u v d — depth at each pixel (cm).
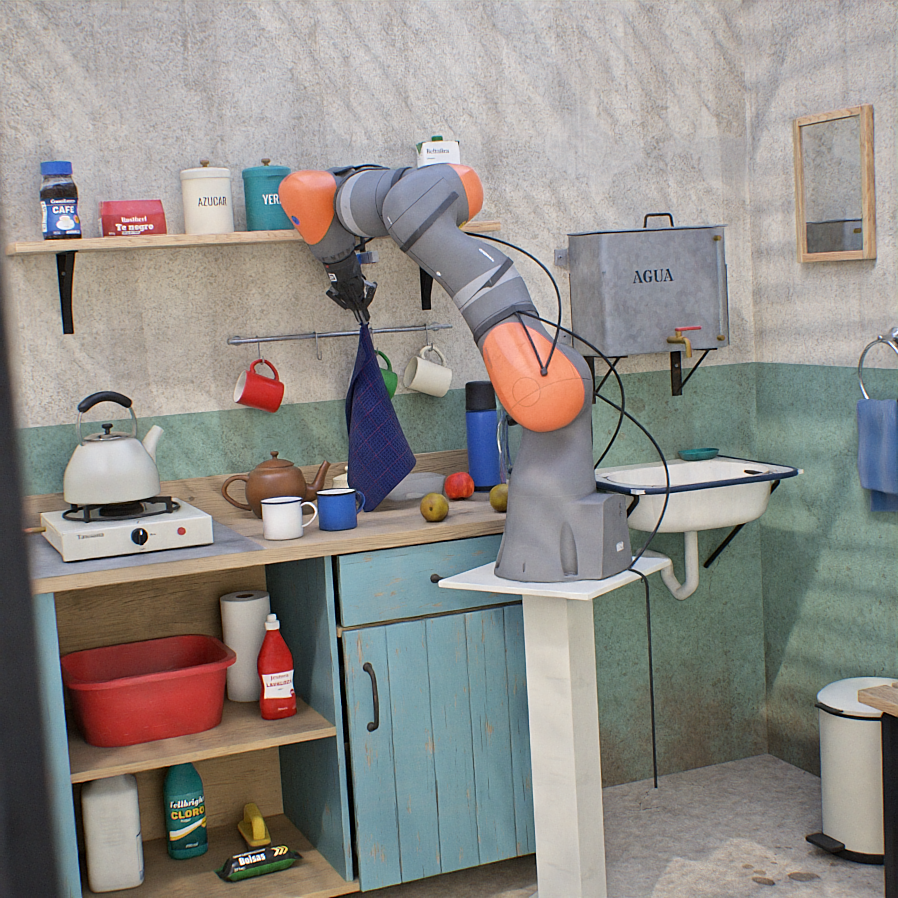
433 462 360.6
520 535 277.0
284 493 325.3
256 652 327.3
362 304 325.8
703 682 399.5
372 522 316.1
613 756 390.4
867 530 359.9
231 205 323.7
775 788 382.6
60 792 282.5
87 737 302.5
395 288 354.7
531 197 366.7
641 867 337.3
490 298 275.2
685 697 397.7
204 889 310.3
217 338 338.7
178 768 326.2
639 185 378.4
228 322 339.3
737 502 350.7
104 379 329.4
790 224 376.1
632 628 389.2
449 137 356.8
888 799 308.0
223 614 328.2
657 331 362.2
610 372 366.7
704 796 379.9
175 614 338.4
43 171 308.6
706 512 347.8
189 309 335.5
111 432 304.6
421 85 352.8
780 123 375.7
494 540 312.2
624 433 383.1
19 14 315.6
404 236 276.5
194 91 331.7
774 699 404.3
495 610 313.7
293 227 329.3
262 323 342.5
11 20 315.0
